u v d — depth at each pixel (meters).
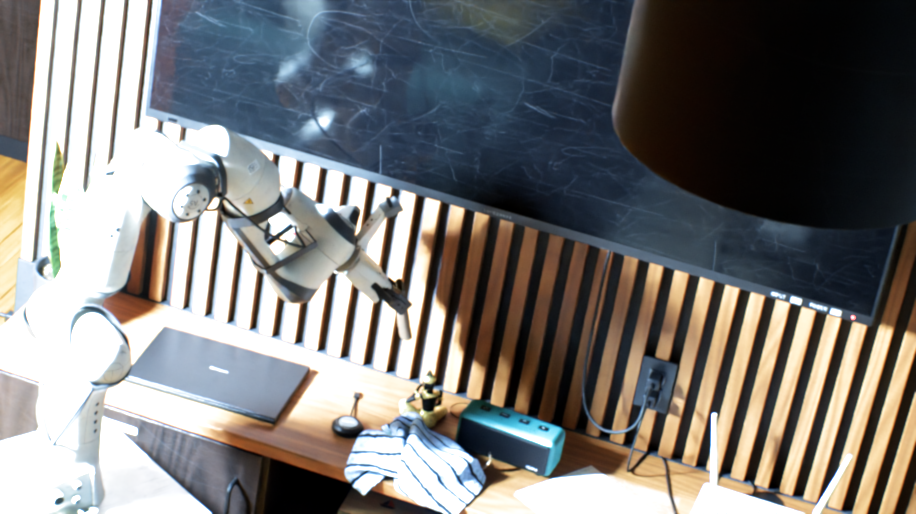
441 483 4.361
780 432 4.501
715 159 0.902
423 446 4.397
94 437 4.097
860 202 0.901
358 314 4.691
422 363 4.715
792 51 0.871
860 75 0.873
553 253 4.494
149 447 4.529
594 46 4.185
